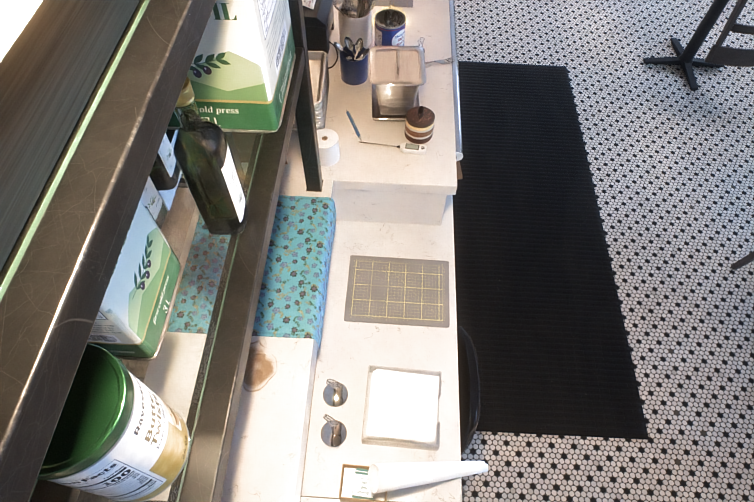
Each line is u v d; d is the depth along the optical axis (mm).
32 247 323
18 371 280
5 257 307
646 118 3249
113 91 401
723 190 2941
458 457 1284
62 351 304
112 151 368
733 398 2296
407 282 1546
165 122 429
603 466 2138
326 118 1621
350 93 1684
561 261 2667
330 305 1506
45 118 289
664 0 3950
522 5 3889
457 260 2664
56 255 320
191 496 605
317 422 1327
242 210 785
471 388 1469
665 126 3213
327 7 1737
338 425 1314
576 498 2072
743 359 2396
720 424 2235
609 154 3080
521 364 2368
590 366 2365
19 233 321
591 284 2596
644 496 2078
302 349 1201
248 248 792
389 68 1523
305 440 1269
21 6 213
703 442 2193
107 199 346
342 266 1577
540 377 2336
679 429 2222
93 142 372
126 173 369
